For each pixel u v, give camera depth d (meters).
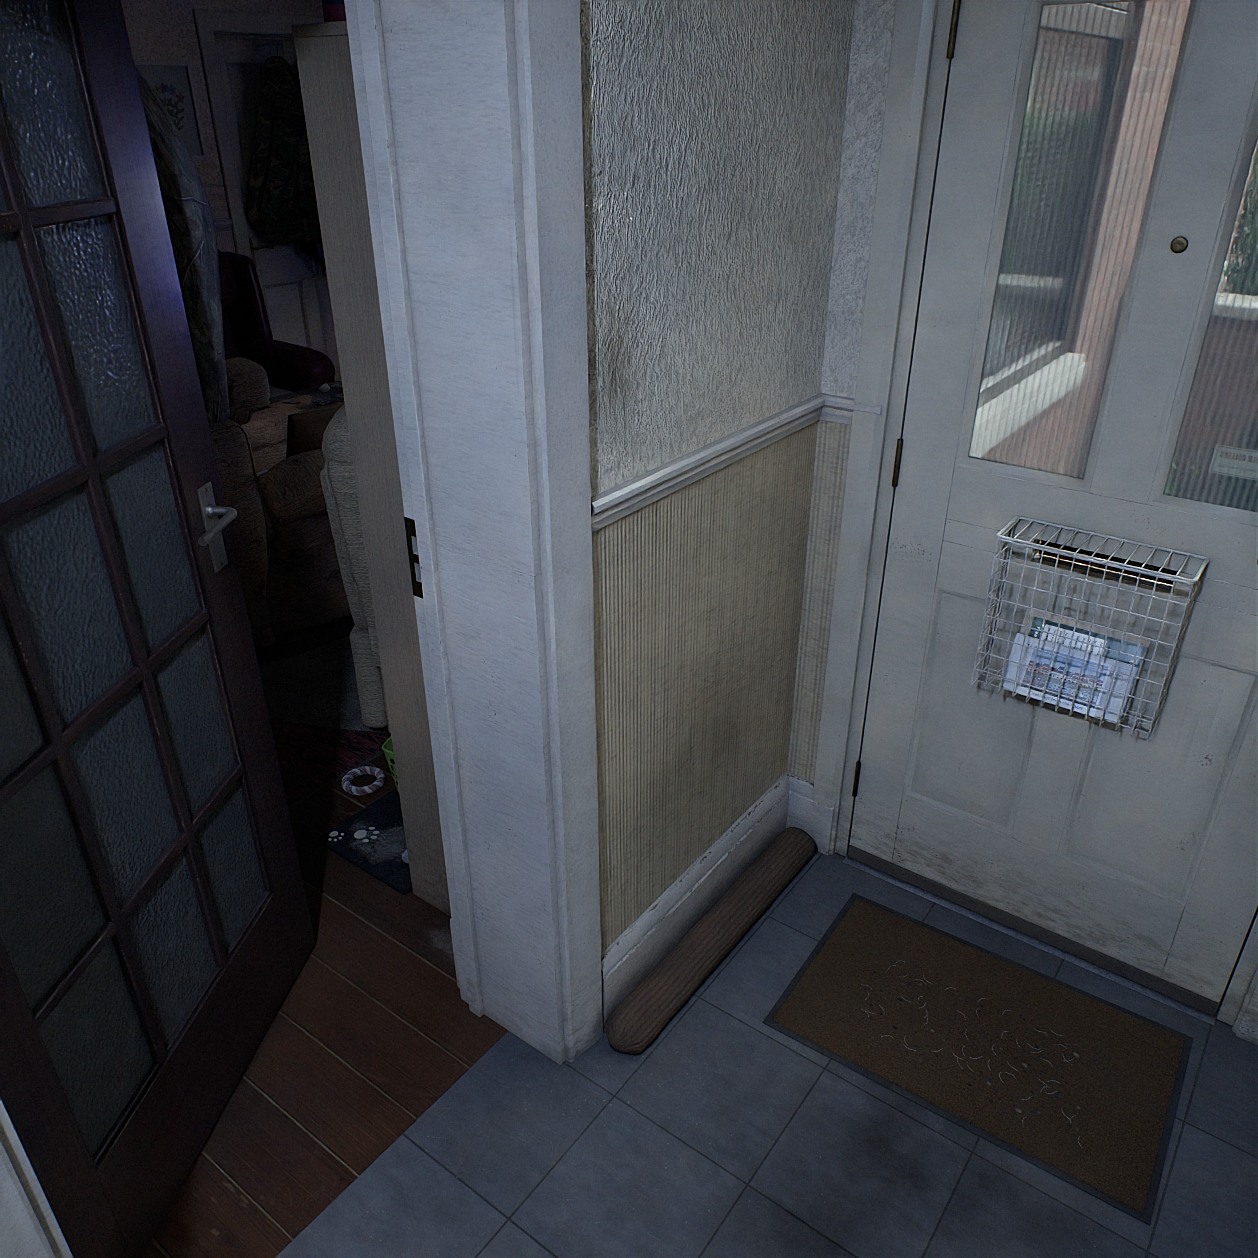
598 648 1.681
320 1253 1.672
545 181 1.253
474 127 1.236
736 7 1.492
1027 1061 1.994
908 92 1.745
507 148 1.218
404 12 1.233
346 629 3.627
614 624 1.700
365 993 2.162
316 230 5.461
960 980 2.177
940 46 1.706
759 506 2.010
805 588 2.300
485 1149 1.837
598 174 1.352
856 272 1.944
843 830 2.511
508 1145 1.843
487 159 1.243
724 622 2.030
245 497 3.149
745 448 1.867
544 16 1.173
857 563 2.169
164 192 1.645
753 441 1.886
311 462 3.368
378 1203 1.747
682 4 1.392
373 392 1.795
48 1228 1.113
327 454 2.431
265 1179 1.787
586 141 1.315
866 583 2.190
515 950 1.931
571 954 1.875
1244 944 2.003
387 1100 1.928
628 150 1.387
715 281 1.654
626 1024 1.992
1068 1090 1.935
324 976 2.201
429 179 1.312
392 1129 1.874
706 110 1.504
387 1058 2.012
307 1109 1.911
